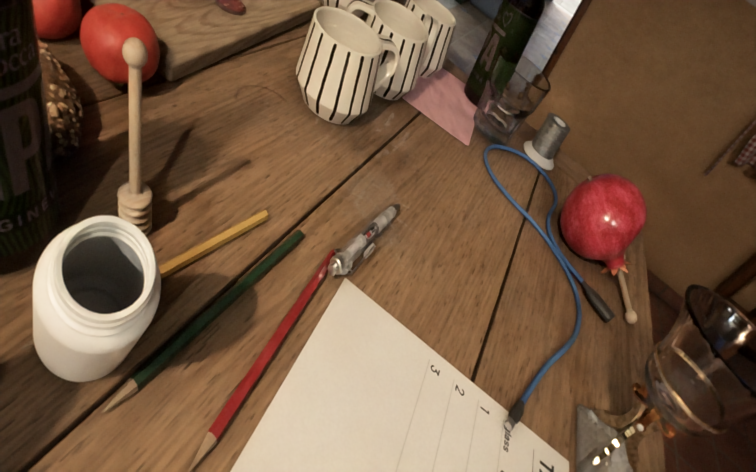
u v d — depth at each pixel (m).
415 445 0.267
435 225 0.423
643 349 0.441
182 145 0.344
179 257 0.272
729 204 1.932
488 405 0.311
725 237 1.986
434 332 0.335
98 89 0.343
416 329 0.329
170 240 0.285
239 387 0.239
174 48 0.388
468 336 0.347
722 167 1.896
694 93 1.852
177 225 0.295
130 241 0.180
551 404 0.339
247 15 0.486
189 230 0.297
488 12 4.409
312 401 0.257
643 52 1.891
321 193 0.380
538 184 0.579
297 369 0.265
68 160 0.290
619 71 1.962
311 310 0.299
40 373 0.209
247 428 0.233
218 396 0.237
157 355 0.230
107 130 0.321
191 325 0.249
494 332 0.363
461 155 0.537
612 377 0.392
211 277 0.281
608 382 0.385
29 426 0.194
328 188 0.388
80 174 0.288
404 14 0.548
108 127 0.323
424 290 0.359
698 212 2.005
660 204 2.073
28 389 0.203
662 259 2.158
